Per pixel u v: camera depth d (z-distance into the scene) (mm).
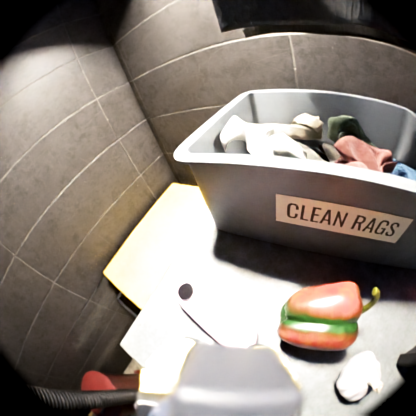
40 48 190
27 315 305
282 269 219
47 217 415
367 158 165
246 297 208
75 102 407
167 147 780
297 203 167
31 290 345
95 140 524
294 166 129
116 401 282
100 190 590
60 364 370
